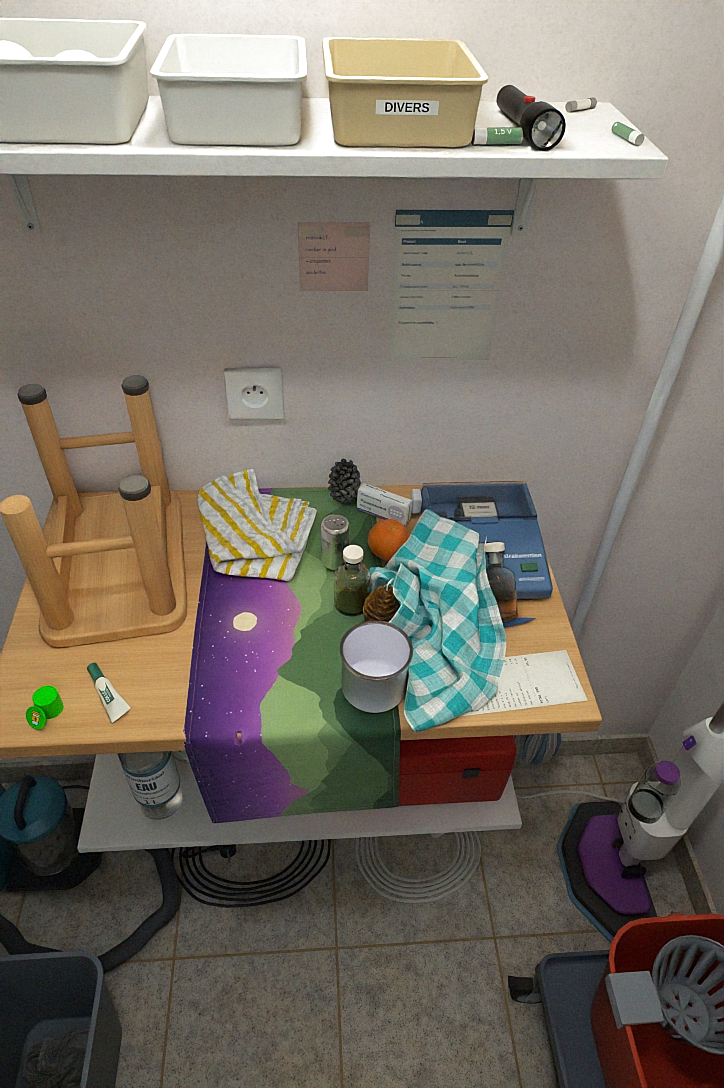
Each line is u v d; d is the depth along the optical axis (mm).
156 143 704
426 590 1017
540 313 1034
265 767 938
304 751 918
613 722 1819
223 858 1688
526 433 1179
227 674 955
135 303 983
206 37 764
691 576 1453
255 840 1278
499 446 1194
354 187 900
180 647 984
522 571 1053
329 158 698
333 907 1621
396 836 1736
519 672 972
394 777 977
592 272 997
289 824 1294
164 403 1094
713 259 920
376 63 789
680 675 1694
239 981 1514
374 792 1002
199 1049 1430
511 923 1609
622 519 1231
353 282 983
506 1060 1432
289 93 672
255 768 937
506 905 1635
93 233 916
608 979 1174
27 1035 1430
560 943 1583
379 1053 1434
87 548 900
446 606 989
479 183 906
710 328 1069
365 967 1539
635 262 991
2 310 977
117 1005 1477
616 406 1154
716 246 909
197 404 1099
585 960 1430
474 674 935
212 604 1037
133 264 947
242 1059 1420
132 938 1532
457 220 935
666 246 979
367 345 1050
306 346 1045
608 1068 1260
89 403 1085
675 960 1239
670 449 1223
